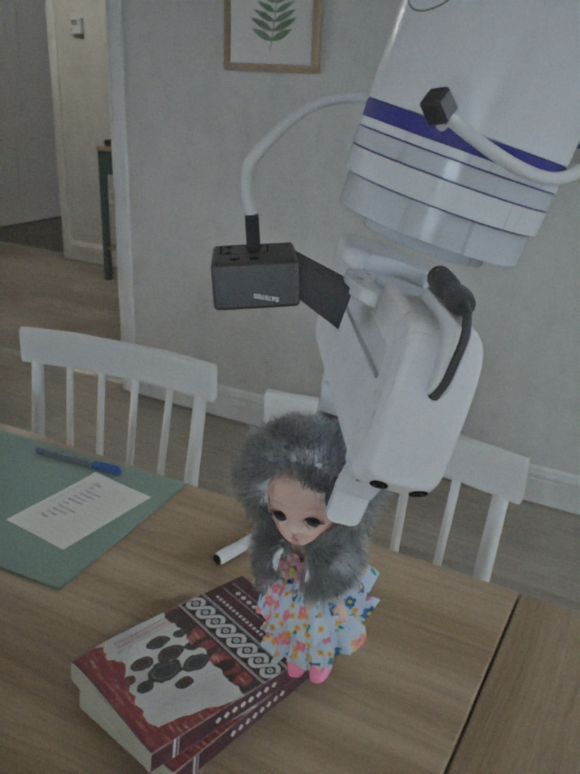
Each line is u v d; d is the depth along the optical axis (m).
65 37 4.714
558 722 0.702
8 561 0.888
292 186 2.577
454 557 2.206
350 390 0.372
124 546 0.929
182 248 2.873
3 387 3.203
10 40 5.755
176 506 1.016
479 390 2.488
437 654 0.778
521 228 0.347
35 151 6.176
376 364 0.352
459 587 0.879
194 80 2.627
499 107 0.319
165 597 0.844
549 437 2.426
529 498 2.507
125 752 0.655
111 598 0.840
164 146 2.769
